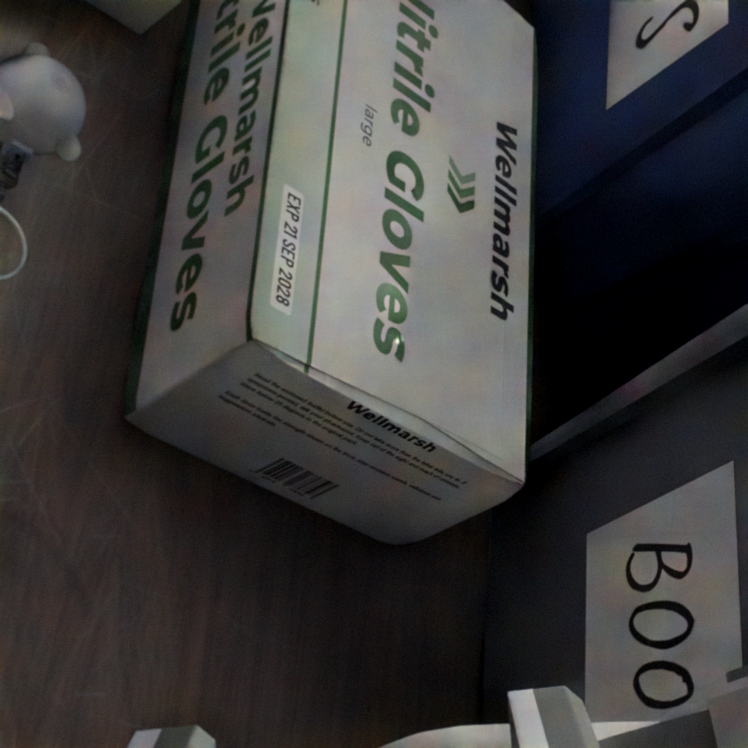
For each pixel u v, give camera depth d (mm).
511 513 630
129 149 568
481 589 627
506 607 610
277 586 549
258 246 505
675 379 578
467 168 602
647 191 666
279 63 545
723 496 547
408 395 533
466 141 608
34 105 507
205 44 589
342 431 528
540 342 713
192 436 530
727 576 531
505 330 586
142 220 561
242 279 503
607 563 577
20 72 508
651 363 750
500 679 596
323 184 537
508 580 615
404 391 532
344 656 561
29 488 488
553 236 701
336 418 521
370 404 518
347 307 525
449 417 545
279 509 562
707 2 685
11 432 490
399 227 560
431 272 565
